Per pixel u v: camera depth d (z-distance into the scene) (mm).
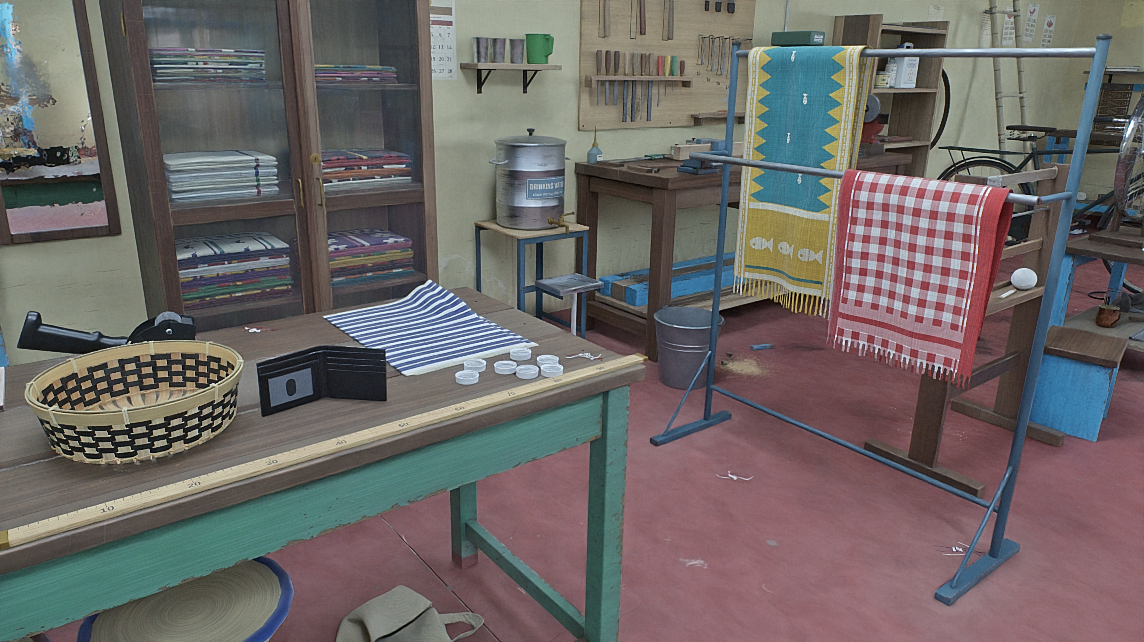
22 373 1341
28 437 1116
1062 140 6791
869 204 2009
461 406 1224
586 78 3637
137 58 2200
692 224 4392
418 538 2189
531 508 2348
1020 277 2701
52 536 885
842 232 2090
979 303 1823
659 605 1933
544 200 3254
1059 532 2275
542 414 1345
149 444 1042
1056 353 2843
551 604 1734
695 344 3153
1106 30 6643
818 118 2281
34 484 992
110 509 926
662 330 3199
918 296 1941
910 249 1939
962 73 5810
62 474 1018
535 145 3169
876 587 2016
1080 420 2858
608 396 1416
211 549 1037
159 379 1256
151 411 1019
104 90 2509
